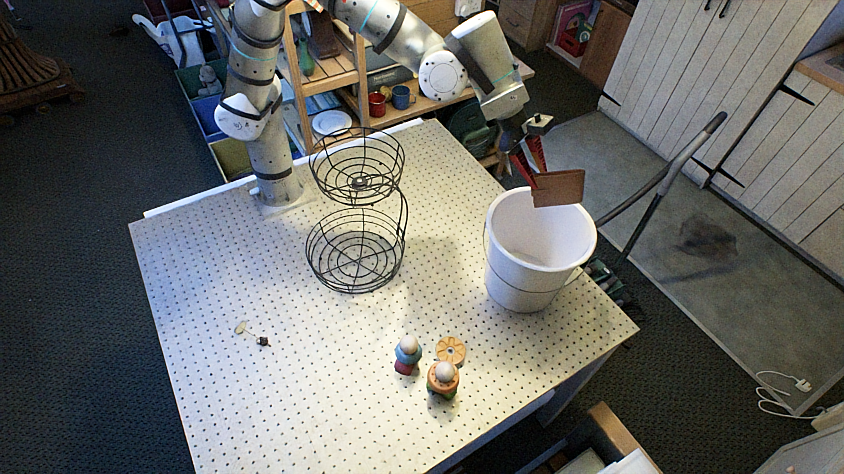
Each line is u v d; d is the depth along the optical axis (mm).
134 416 1936
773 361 2207
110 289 2311
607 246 2614
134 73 3483
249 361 1173
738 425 2013
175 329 1220
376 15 947
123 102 3257
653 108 2985
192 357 1174
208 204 1499
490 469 1863
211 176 2835
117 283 2335
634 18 2856
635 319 2324
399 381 1156
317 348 1202
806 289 2479
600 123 3322
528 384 1165
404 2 2224
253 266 1355
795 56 2210
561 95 3527
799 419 2041
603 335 1259
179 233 1420
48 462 1815
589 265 2223
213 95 2908
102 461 1825
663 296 2418
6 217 2571
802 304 2418
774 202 2592
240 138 1200
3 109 2952
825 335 2308
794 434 1999
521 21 3764
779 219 2605
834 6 2019
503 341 1236
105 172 2820
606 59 3363
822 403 2090
